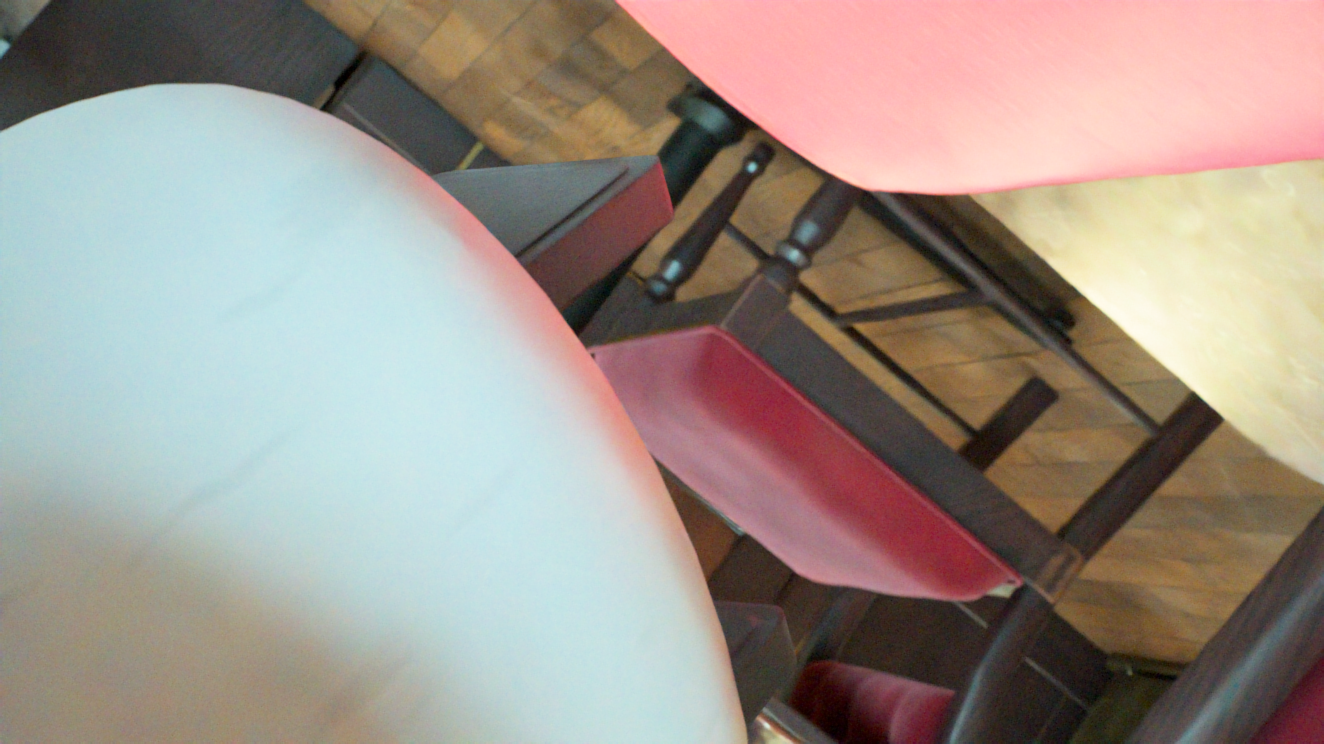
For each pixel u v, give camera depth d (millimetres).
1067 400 2660
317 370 92
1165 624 3243
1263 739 1001
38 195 93
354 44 3321
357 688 86
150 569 81
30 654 76
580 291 124
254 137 101
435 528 92
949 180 531
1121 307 599
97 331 87
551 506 98
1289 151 412
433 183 107
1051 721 3590
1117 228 556
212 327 90
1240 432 2390
